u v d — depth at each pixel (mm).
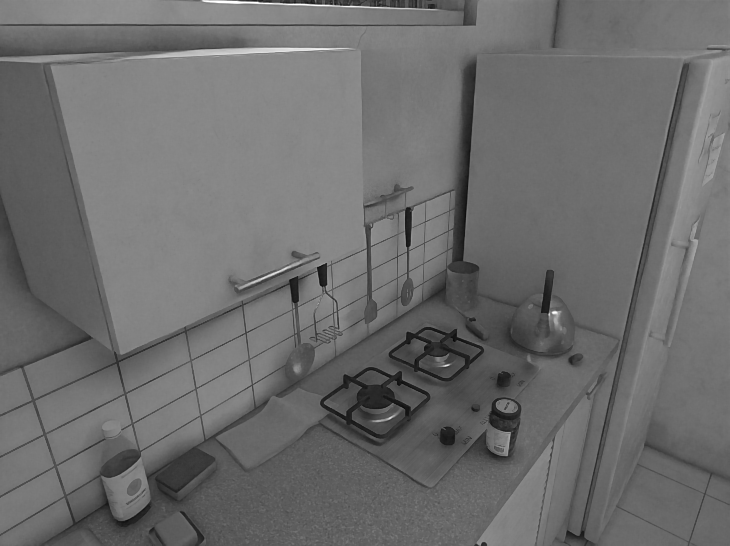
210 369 1204
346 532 1017
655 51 1623
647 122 1404
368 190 1489
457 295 1914
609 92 1439
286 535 1013
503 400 1175
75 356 954
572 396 1385
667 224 1453
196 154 706
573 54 1504
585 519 1970
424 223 1748
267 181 811
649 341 1656
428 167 1694
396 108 1491
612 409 1744
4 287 843
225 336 1213
